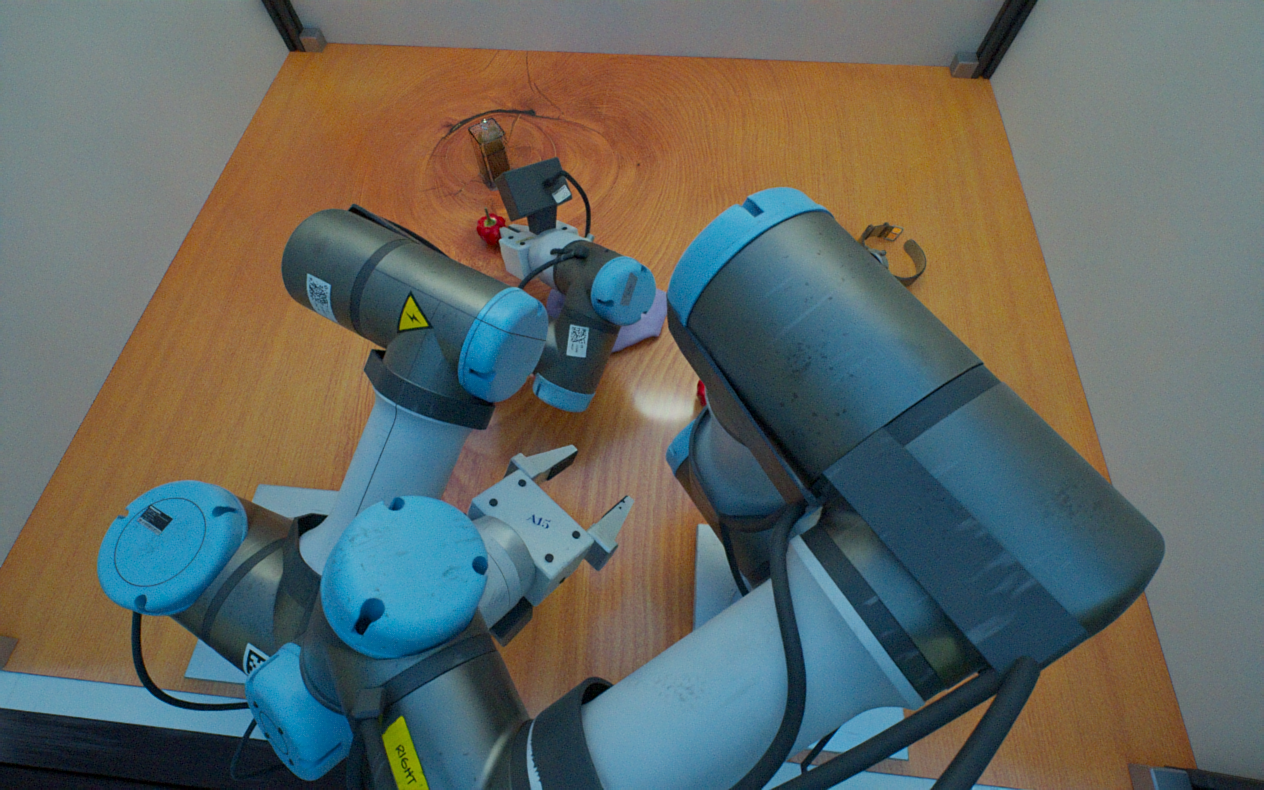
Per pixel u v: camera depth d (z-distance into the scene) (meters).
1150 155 0.595
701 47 0.939
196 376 0.700
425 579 0.222
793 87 0.914
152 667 0.554
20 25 0.581
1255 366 0.475
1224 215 0.512
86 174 0.658
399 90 0.933
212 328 0.731
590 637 0.557
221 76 0.843
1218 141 0.522
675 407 0.666
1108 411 0.625
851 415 0.182
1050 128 0.756
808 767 0.508
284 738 0.265
